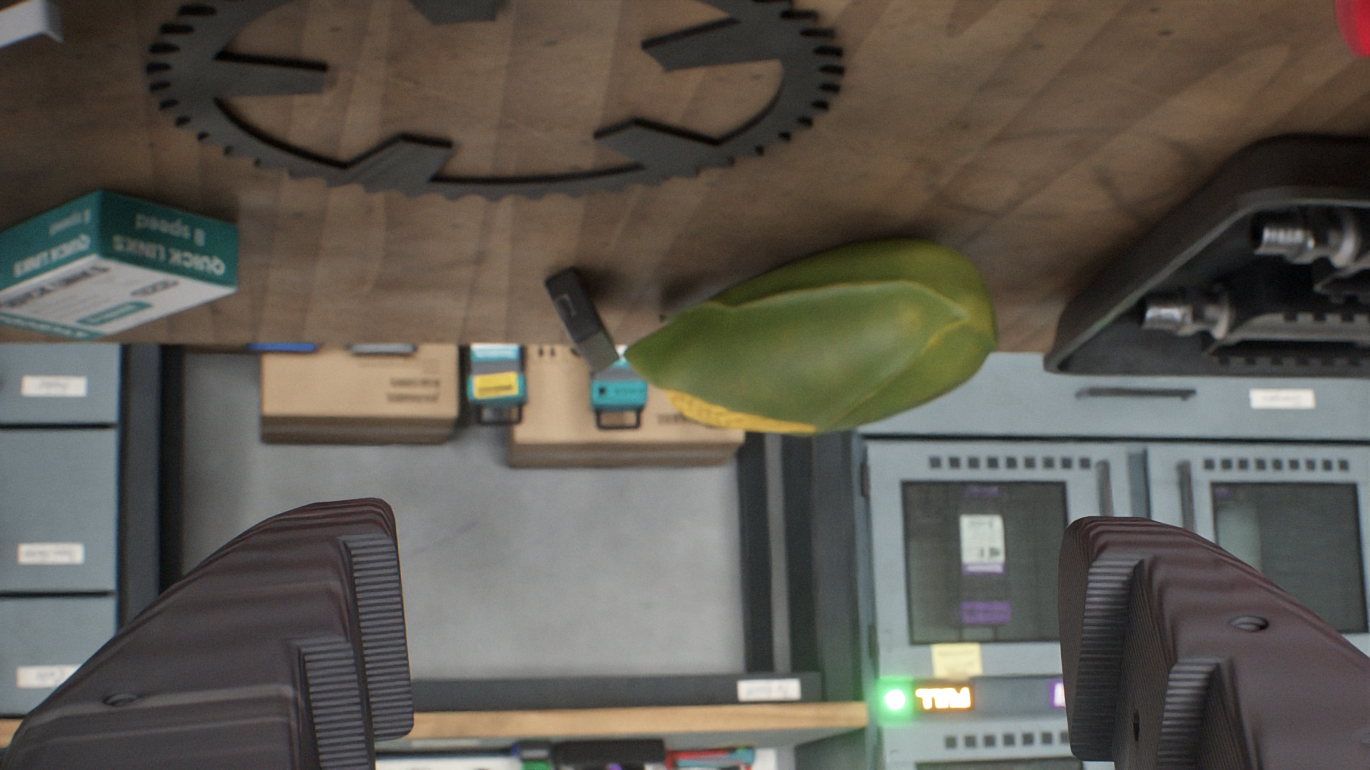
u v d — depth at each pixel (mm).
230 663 77
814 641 3211
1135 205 652
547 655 3264
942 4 484
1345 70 538
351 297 707
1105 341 782
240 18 457
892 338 643
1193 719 82
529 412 3072
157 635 79
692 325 703
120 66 484
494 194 599
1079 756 96
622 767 2774
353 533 88
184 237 597
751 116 554
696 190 615
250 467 3176
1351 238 633
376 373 3011
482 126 548
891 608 2936
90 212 572
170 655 77
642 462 3276
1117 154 601
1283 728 76
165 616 80
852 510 2980
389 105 527
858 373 654
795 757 3352
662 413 3122
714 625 3349
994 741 2947
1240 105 563
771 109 544
